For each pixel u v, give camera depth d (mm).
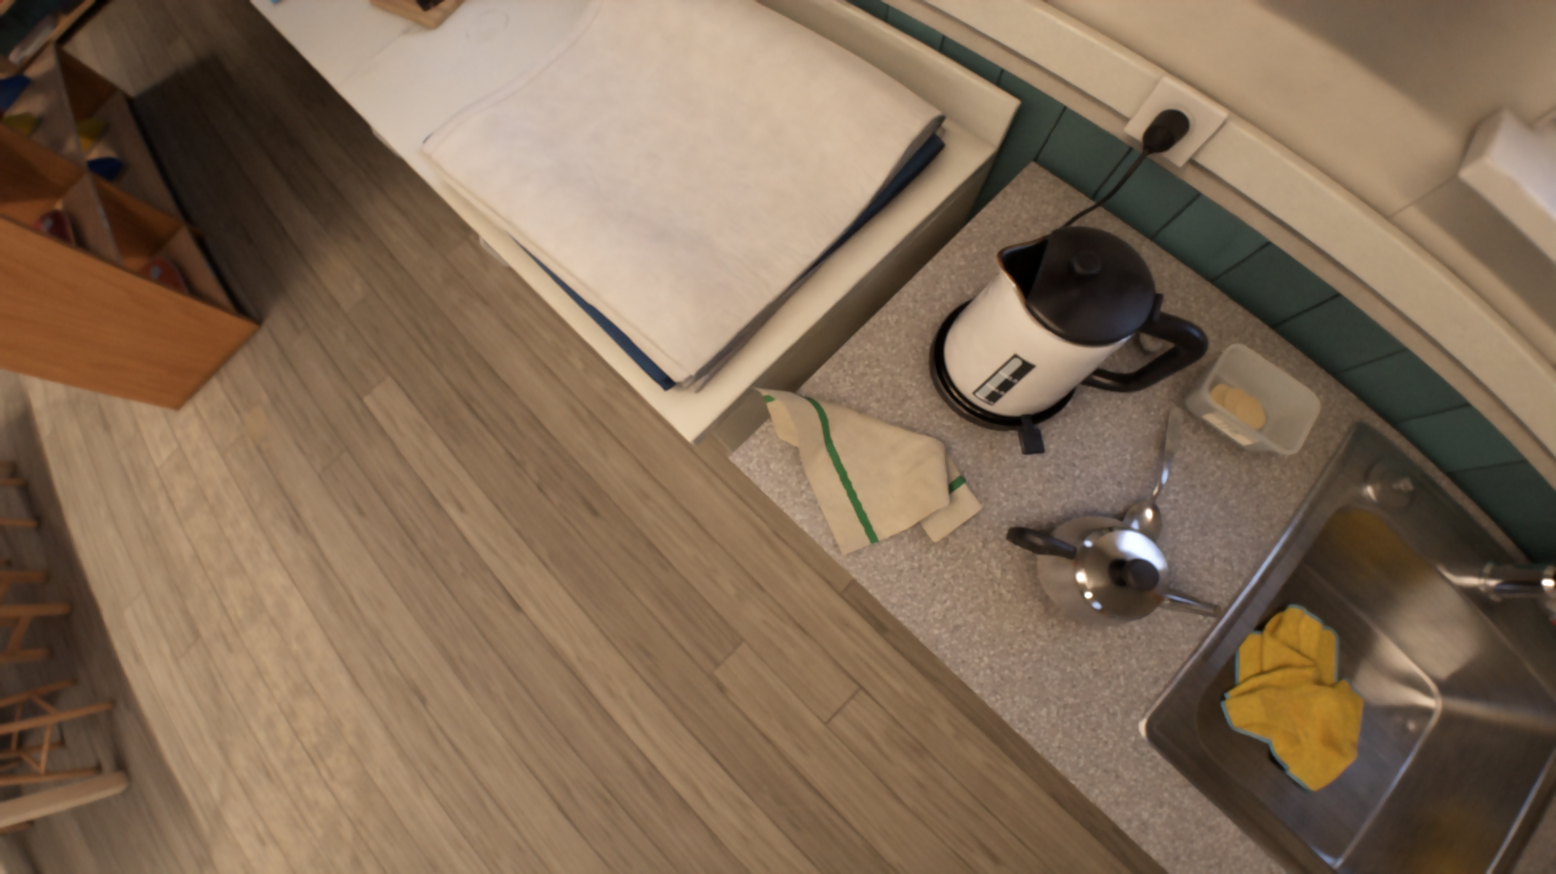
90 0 2719
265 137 2151
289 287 1901
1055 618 548
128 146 2149
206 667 1550
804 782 1317
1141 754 504
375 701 1474
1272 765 619
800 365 764
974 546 575
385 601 1548
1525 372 388
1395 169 394
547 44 842
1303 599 667
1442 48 304
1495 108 299
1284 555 534
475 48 860
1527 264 348
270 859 1377
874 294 784
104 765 1495
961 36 633
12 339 1238
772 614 1433
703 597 1463
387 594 1553
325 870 1358
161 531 1695
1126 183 625
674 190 681
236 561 1634
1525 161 278
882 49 707
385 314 1816
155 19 2626
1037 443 557
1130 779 500
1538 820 414
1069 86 581
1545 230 277
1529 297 362
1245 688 641
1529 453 439
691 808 1327
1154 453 580
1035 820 1239
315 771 1435
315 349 1812
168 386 1732
